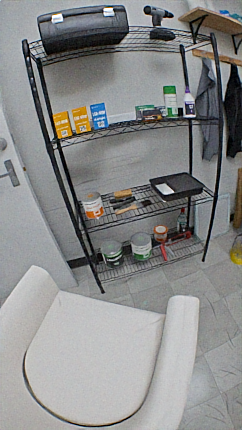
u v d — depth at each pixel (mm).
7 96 720
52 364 557
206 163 1261
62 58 674
